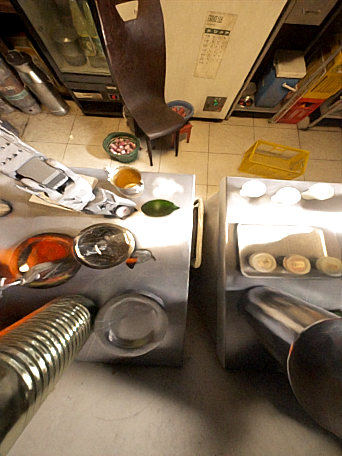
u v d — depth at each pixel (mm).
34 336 171
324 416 143
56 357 168
